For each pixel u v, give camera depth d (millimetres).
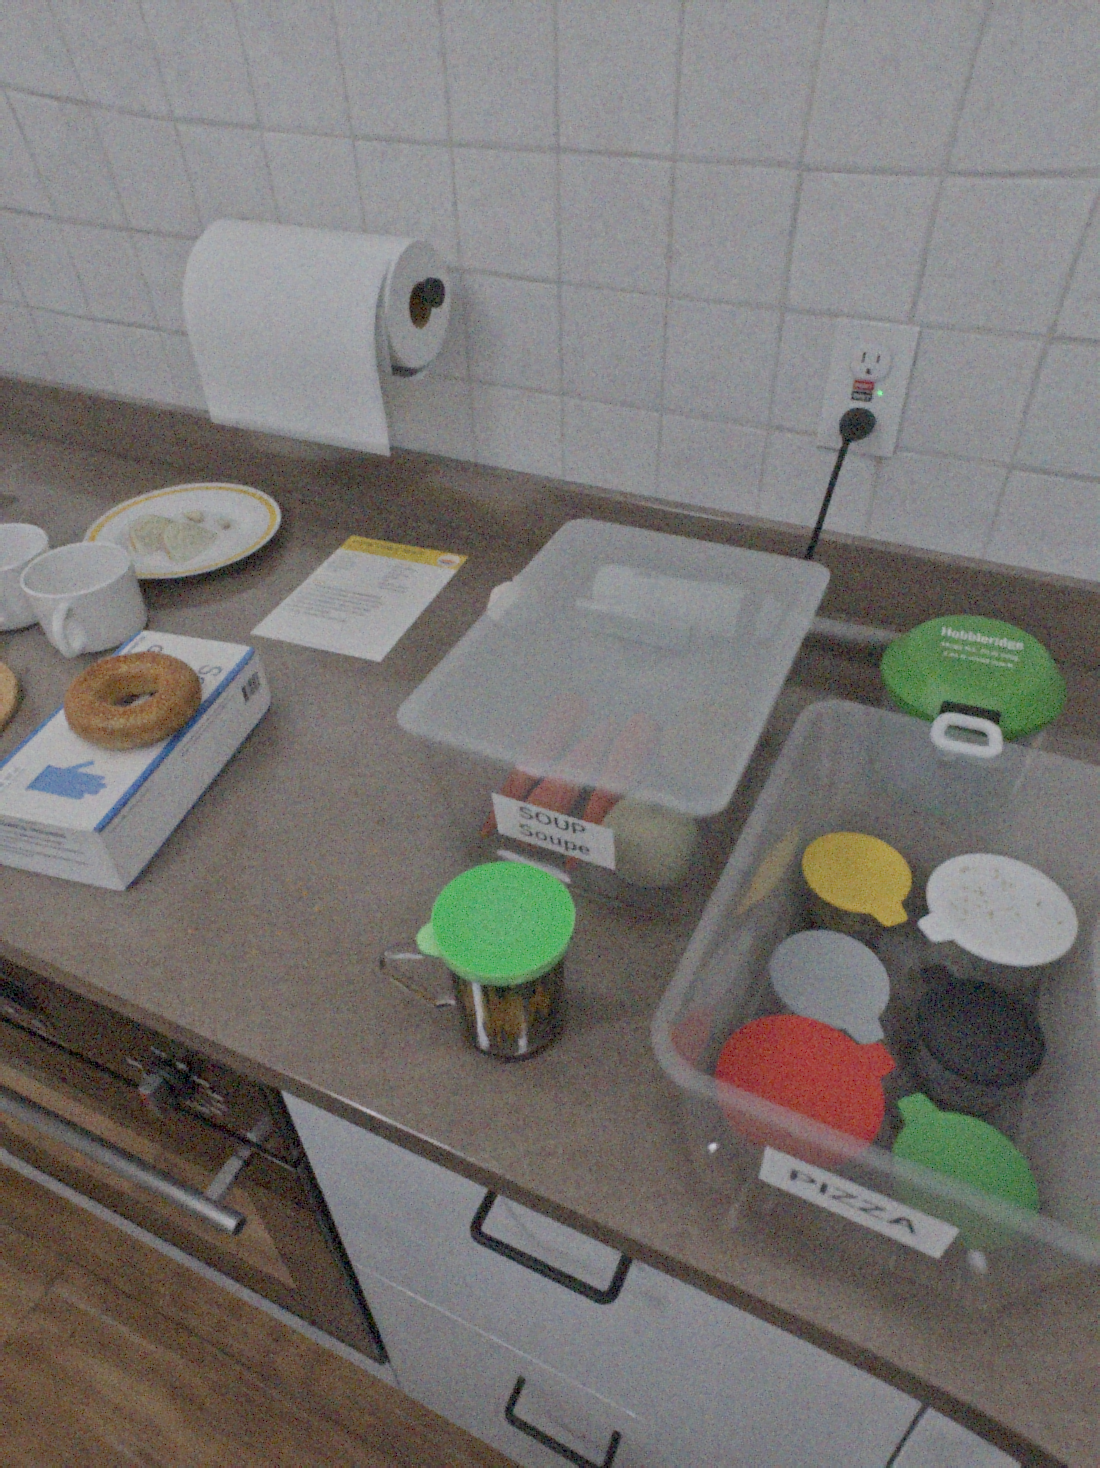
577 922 697
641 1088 600
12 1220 1448
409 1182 711
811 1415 644
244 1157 822
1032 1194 496
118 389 1264
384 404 1096
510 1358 882
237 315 922
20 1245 1422
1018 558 894
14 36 1026
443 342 1015
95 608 931
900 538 931
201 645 855
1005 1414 474
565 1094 598
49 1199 1468
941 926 608
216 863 748
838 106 744
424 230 948
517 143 860
